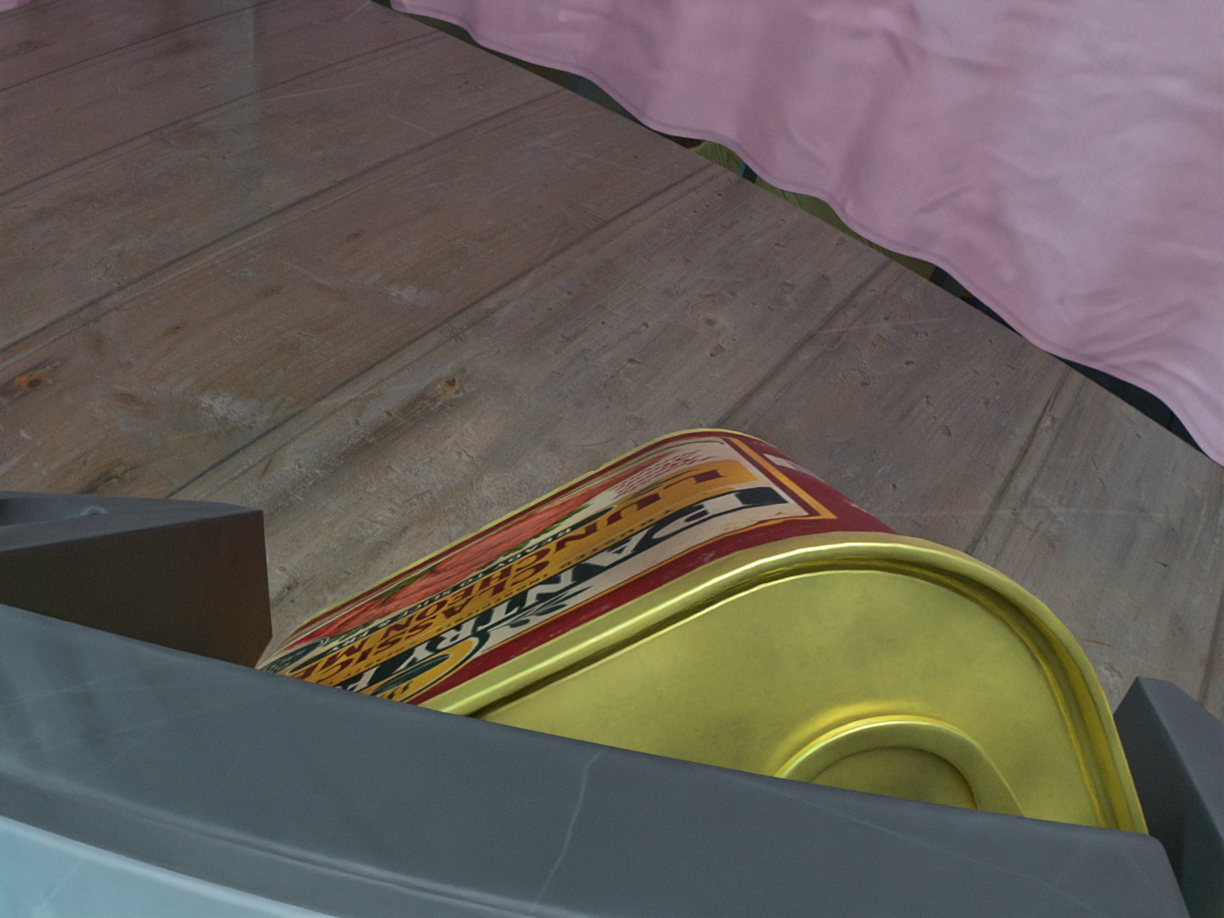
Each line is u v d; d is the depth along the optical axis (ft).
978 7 1.728
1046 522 1.662
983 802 0.209
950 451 1.743
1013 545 1.607
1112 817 0.215
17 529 0.178
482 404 1.618
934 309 2.060
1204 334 1.857
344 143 2.121
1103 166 1.742
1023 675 0.208
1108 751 0.201
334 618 0.430
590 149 2.271
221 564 0.258
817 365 1.843
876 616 0.206
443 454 1.528
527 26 2.491
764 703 0.211
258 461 1.458
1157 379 1.989
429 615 0.329
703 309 1.900
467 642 0.268
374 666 0.298
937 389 1.864
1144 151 1.655
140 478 1.398
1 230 1.744
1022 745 0.211
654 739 0.214
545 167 2.177
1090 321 1.947
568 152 2.243
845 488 1.628
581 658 0.200
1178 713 0.247
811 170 2.250
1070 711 0.209
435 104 2.312
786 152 2.227
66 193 1.853
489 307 1.794
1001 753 0.212
